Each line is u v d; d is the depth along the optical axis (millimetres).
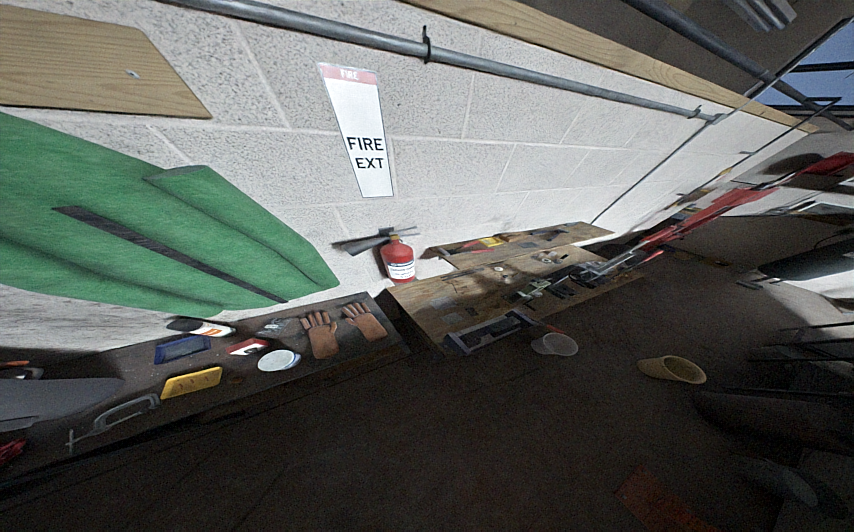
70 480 946
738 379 1612
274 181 432
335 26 275
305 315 915
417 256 957
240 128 341
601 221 1515
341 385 1363
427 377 1447
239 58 277
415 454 1109
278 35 272
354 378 1405
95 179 274
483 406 1323
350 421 1207
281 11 250
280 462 1045
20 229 285
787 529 966
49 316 524
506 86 433
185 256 406
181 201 339
